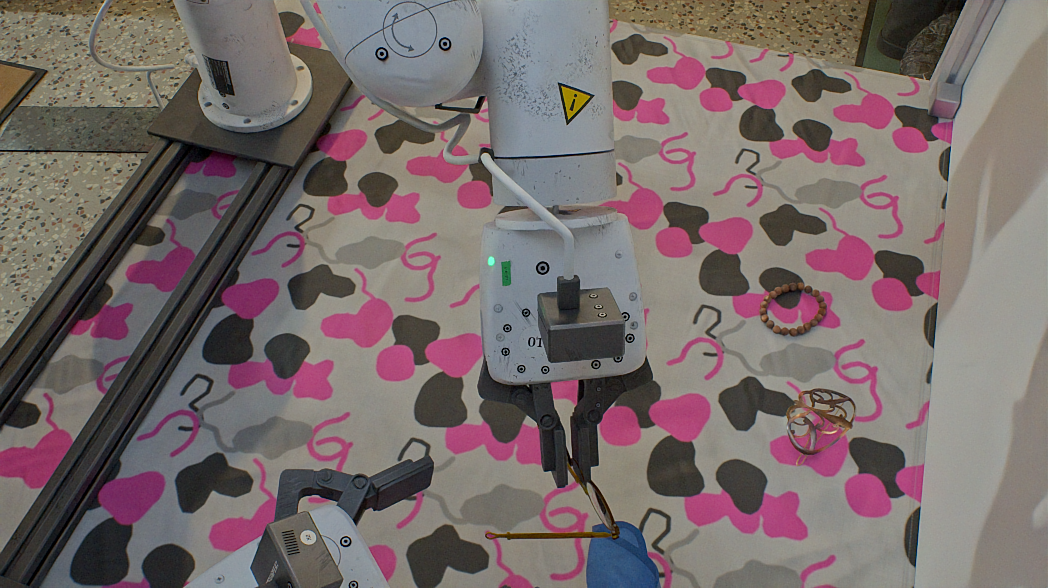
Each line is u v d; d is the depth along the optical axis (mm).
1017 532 558
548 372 555
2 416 827
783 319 883
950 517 690
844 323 879
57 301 872
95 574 752
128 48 2240
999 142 819
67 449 817
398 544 762
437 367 859
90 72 2192
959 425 725
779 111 1044
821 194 972
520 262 537
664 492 784
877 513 771
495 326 545
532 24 499
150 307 903
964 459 692
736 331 876
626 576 719
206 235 954
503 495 785
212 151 1023
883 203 964
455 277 918
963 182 912
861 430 815
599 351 487
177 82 2167
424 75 455
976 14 952
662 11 2287
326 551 437
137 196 946
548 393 565
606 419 825
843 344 866
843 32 2231
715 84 1071
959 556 649
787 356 859
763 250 931
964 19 961
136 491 793
